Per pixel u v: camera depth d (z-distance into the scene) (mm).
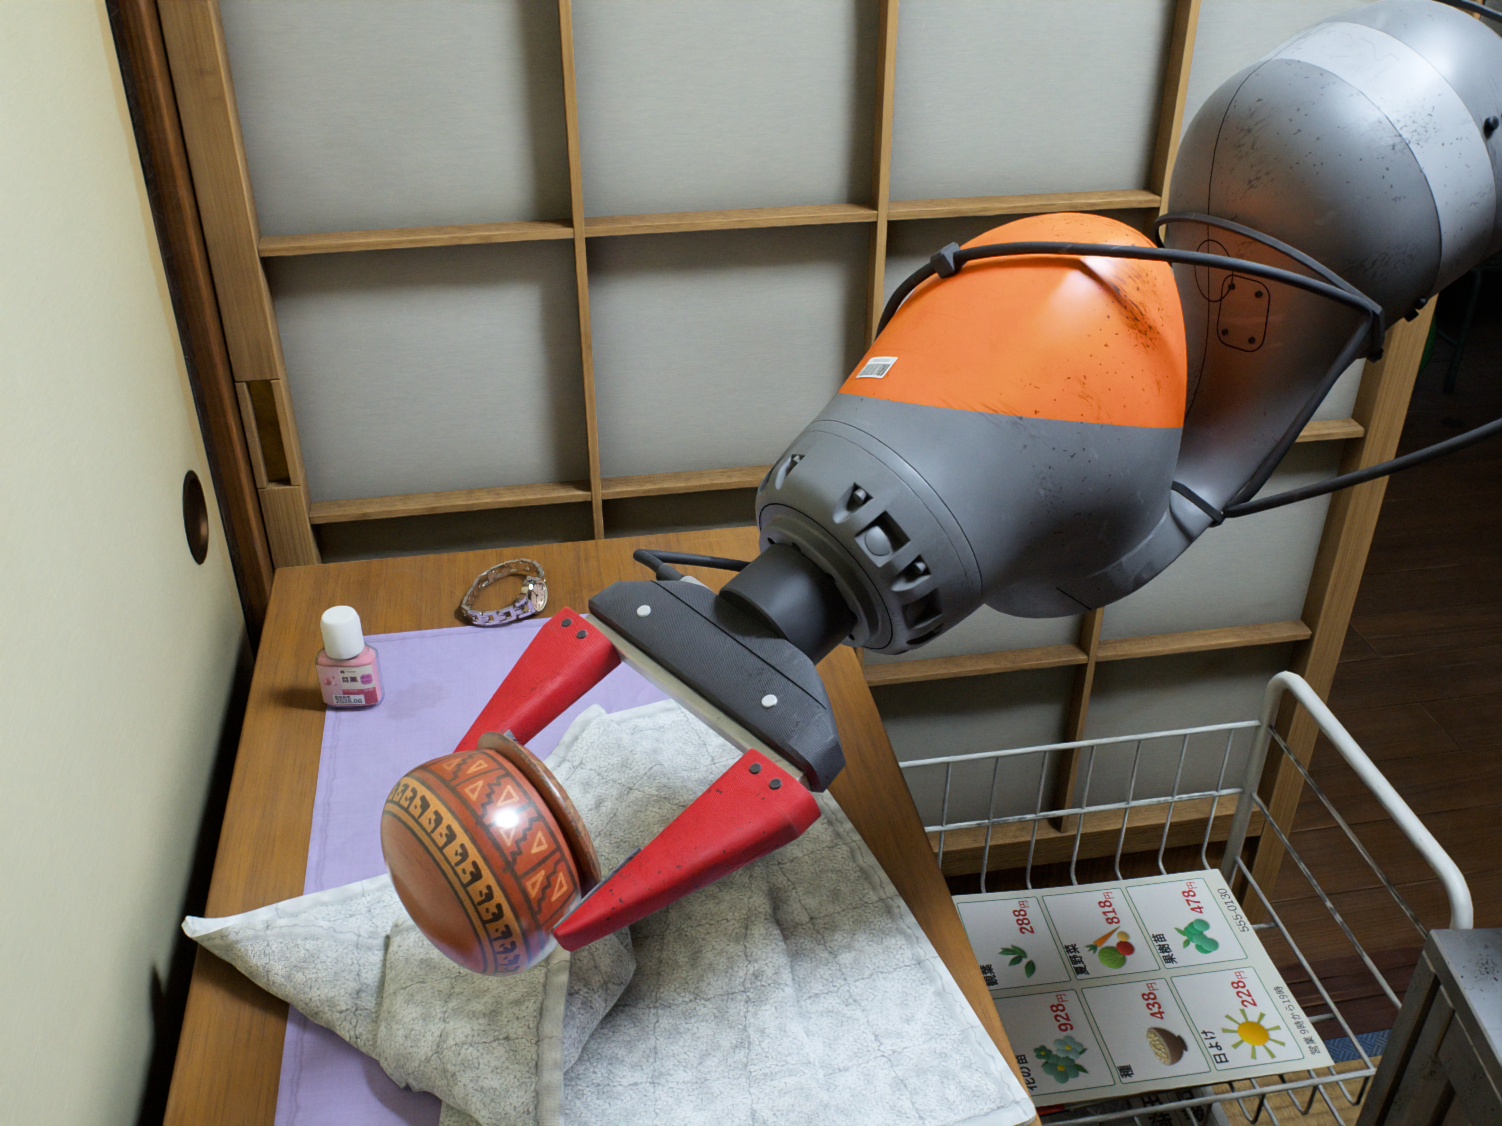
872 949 720
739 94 981
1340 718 2134
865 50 980
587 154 985
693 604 565
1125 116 1038
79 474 696
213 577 961
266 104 929
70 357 697
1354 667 2244
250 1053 669
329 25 910
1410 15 598
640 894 485
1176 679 1350
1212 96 634
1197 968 1226
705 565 635
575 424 1095
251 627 1058
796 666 529
